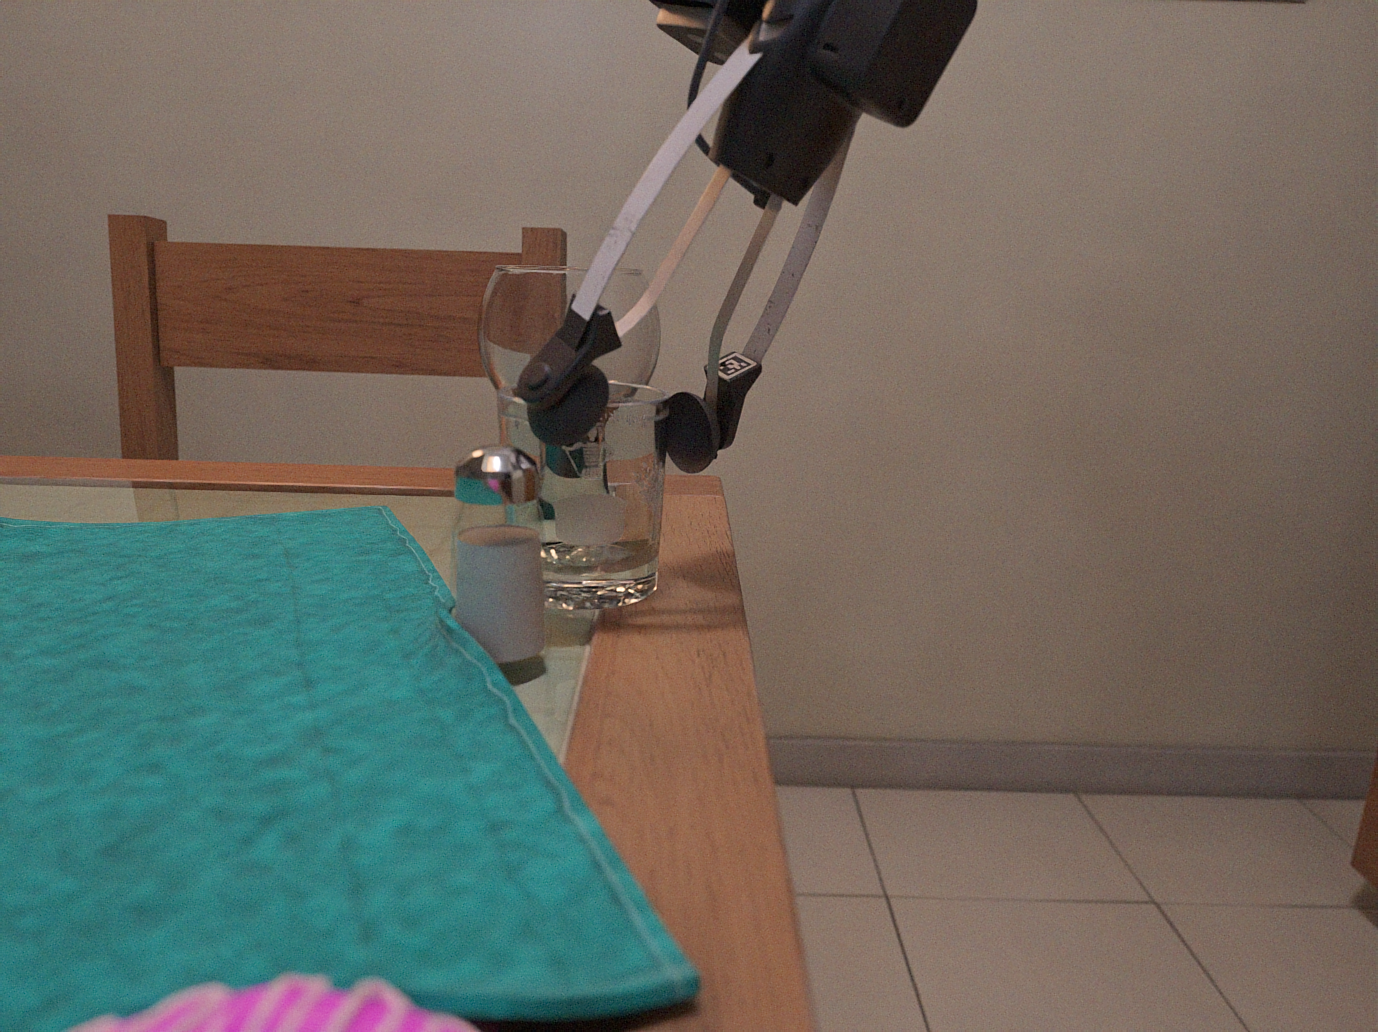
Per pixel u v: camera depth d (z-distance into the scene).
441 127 1.469
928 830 1.628
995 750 1.733
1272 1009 1.255
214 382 1.567
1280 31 1.441
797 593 1.666
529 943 0.229
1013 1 1.428
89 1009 0.207
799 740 1.729
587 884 0.252
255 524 0.566
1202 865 1.556
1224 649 1.698
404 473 0.722
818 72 0.369
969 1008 1.240
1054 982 1.290
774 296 0.462
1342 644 1.696
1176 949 1.361
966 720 1.730
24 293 1.529
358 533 0.555
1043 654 1.698
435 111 1.463
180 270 0.877
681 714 0.356
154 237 0.879
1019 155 1.484
